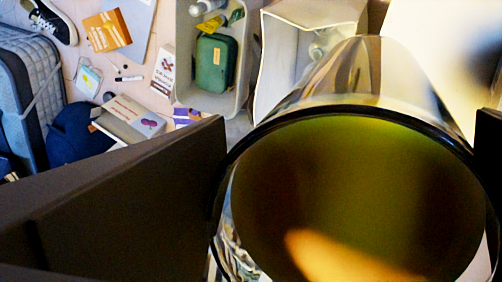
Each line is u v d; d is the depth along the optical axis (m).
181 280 0.079
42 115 1.464
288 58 1.020
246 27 0.917
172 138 0.078
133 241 0.062
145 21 1.173
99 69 1.394
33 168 1.544
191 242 0.084
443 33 0.245
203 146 0.090
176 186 0.077
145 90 1.362
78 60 1.363
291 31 0.974
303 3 0.784
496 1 0.220
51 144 1.378
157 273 0.070
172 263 0.075
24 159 1.527
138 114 1.367
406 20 0.251
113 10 1.161
